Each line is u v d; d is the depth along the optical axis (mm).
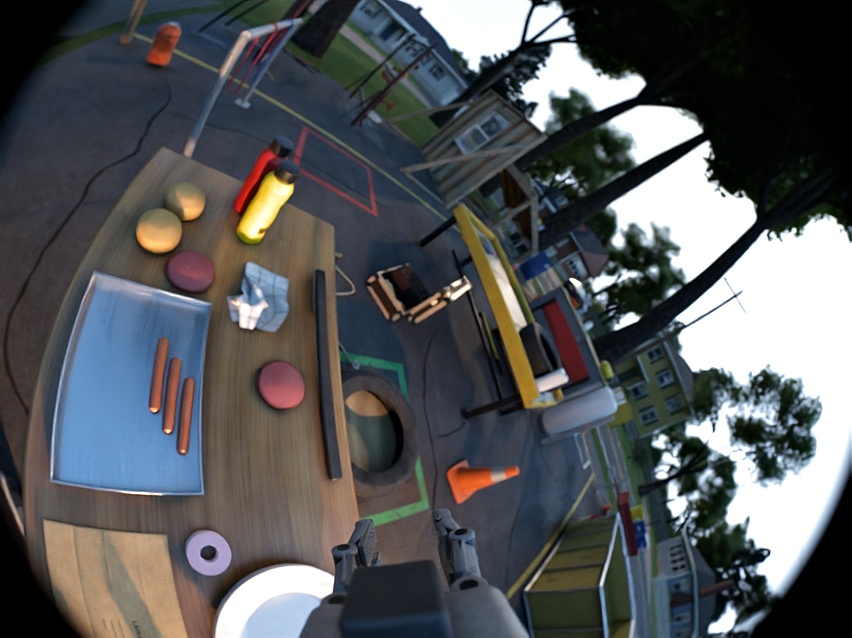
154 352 346
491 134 36272
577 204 8266
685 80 4926
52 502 121
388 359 1908
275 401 475
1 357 287
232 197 607
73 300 250
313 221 817
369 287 2086
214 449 362
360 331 1831
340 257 2022
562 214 8512
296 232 739
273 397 475
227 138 1603
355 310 1888
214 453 358
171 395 330
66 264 596
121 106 903
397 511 1347
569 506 3147
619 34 5488
